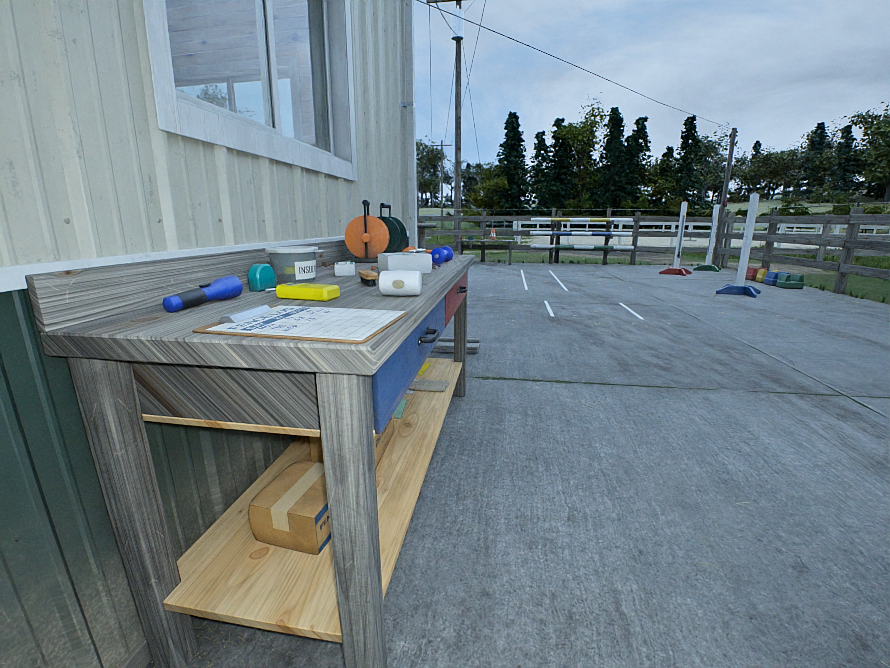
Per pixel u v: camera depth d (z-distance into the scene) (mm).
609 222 10307
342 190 2061
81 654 805
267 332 667
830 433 2062
